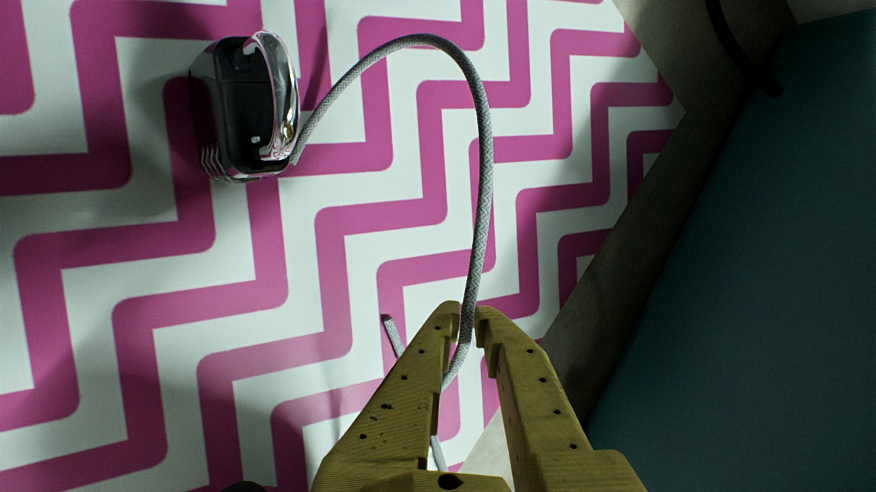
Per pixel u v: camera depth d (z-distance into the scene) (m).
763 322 0.259
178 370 0.211
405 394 0.145
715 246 0.298
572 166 0.291
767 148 0.307
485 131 0.164
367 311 0.244
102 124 0.193
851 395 0.219
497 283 0.275
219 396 0.219
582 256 0.299
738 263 0.283
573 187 0.292
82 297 0.195
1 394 0.186
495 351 0.163
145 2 0.196
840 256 0.250
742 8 0.344
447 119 0.255
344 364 0.241
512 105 0.271
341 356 0.241
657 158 0.321
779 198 0.286
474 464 0.279
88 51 0.190
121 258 0.199
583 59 0.289
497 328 0.166
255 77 0.170
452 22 0.252
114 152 0.196
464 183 0.262
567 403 0.145
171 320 0.208
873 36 0.297
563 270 0.294
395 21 0.240
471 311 0.169
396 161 0.245
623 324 0.319
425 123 0.250
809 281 0.254
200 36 0.205
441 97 0.253
